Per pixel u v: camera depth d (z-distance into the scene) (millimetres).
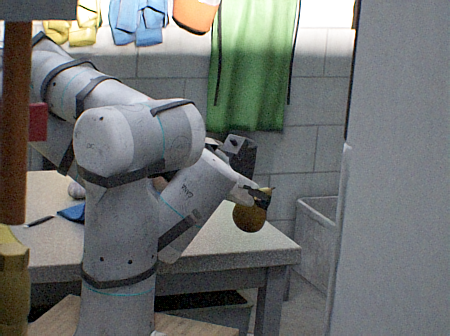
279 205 5068
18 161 919
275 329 2717
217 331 2189
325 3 4873
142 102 1997
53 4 883
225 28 4665
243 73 4762
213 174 2213
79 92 2082
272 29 4716
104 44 4549
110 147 1901
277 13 4730
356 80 1317
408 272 1237
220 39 4647
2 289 941
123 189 1942
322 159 5086
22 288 946
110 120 1907
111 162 1908
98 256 1987
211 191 2221
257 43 4723
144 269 2004
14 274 942
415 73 1209
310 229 4966
